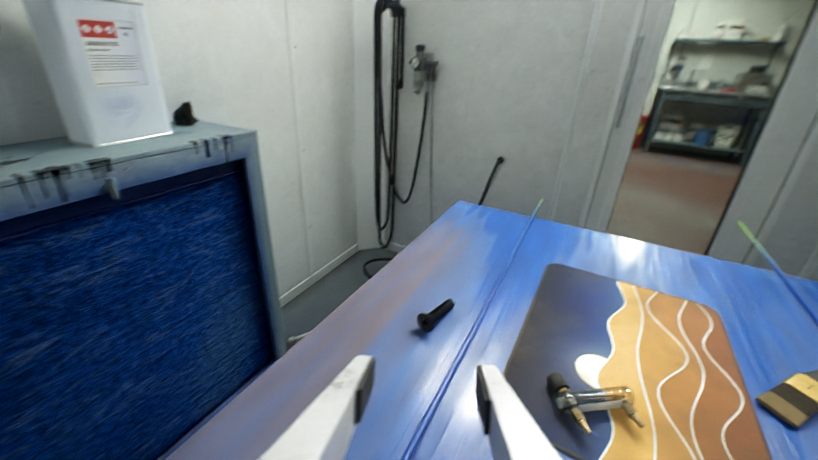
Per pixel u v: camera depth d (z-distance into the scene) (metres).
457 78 1.664
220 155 0.910
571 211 1.638
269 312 1.212
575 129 1.508
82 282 0.748
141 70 0.812
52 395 0.743
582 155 1.532
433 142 1.840
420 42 1.684
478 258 0.703
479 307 0.565
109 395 0.850
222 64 1.161
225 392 1.183
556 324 0.532
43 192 0.618
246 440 0.355
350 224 2.072
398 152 1.960
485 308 0.552
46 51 0.711
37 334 0.697
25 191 0.596
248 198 1.101
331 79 1.641
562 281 0.637
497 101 1.617
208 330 1.066
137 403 0.918
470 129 1.723
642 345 0.498
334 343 0.481
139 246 0.835
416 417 0.388
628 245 0.782
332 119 1.714
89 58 0.720
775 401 0.410
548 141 1.576
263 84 1.321
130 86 0.800
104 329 0.807
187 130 0.956
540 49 1.462
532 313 0.553
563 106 1.498
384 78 1.825
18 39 0.741
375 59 1.563
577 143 1.524
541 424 0.383
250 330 1.221
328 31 1.551
